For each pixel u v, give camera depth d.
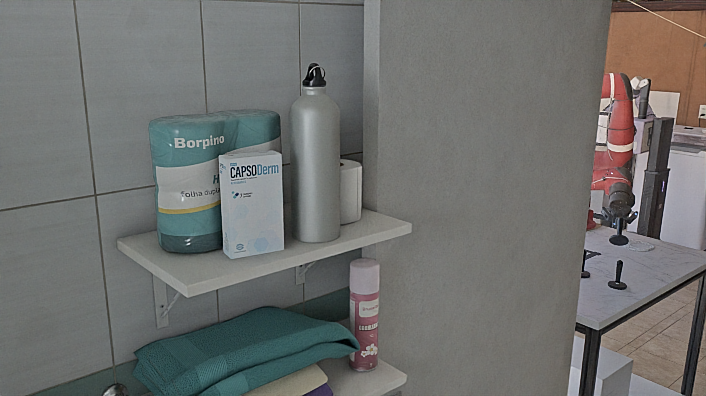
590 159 1.794
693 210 5.067
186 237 0.909
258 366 0.956
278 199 0.918
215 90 1.053
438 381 1.406
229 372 0.938
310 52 1.166
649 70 5.781
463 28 1.216
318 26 1.166
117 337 1.027
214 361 0.939
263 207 0.909
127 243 0.969
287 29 1.122
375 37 1.072
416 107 1.167
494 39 1.292
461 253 1.367
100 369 1.019
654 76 5.756
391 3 1.069
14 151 0.868
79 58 0.900
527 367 1.695
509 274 1.528
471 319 1.450
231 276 0.852
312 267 1.280
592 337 2.043
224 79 1.060
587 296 2.201
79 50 0.898
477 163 1.340
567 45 1.499
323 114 0.924
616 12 5.924
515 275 1.549
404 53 1.116
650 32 5.717
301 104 0.930
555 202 1.616
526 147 1.464
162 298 1.063
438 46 1.175
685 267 2.478
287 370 0.978
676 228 5.196
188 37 1.001
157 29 0.965
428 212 1.257
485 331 1.504
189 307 1.107
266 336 1.073
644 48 5.782
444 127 1.237
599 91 1.748
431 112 1.200
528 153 1.476
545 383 1.794
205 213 0.909
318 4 1.156
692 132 5.405
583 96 1.605
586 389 2.094
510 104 1.381
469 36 1.233
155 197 0.920
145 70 0.966
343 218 1.063
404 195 1.194
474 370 1.505
